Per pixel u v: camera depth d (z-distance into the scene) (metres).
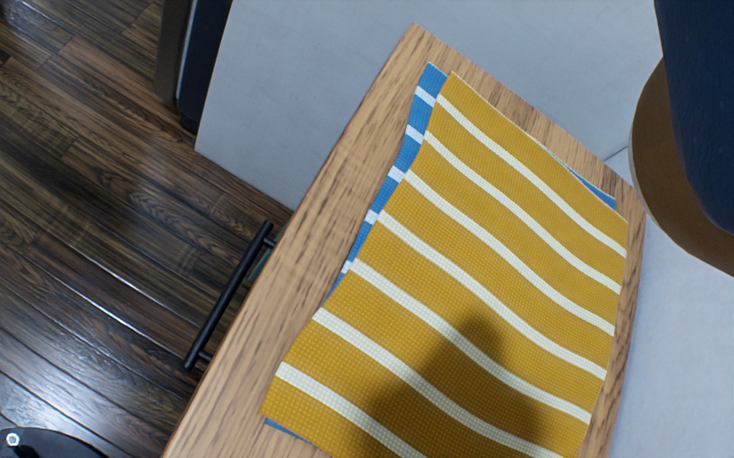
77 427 0.935
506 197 0.491
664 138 0.070
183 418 0.312
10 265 0.986
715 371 0.402
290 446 0.333
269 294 0.367
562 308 0.472
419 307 0.409
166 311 1.112
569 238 0.509
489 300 0.440
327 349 0.363
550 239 0.497
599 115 0.729
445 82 0.510
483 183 0.485
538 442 0.408
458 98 0.510
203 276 1.177
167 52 1.032
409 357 0.390
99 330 1.031
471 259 0.447
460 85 0.518
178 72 1.090
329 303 0.376
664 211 0.083
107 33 1.284
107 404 0.982
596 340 0.473
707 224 0.062
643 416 0.454
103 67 1.246
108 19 1.300
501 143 0.514
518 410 0.411
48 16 1.221
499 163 0.504
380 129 0.463
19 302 0.970
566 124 0.771
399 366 0.384
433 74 0.513
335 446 0.339
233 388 0.332
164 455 0.298
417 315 0.405
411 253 0.423
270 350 0.353
